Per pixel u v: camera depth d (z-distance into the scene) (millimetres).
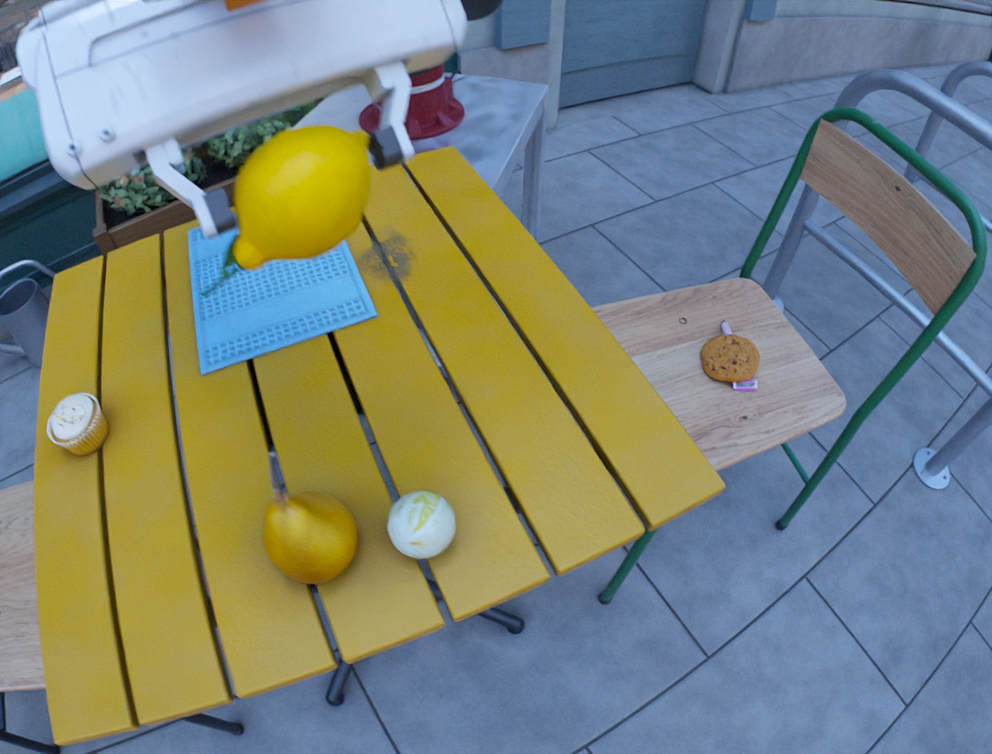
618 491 458
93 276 642
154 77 194
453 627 1061
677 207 1900
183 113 202
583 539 433
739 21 2255
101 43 183
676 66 2507
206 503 452
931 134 1460
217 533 435
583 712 950
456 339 562
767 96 2582
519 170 2034
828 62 2772
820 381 854
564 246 1758
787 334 919
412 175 753
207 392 525
